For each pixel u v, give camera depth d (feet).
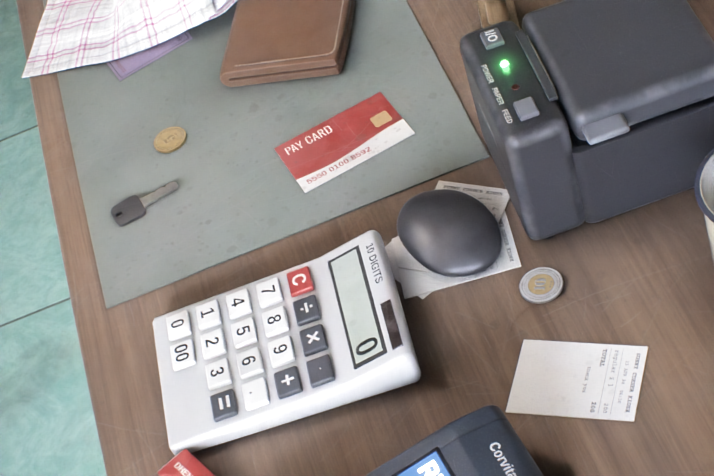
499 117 2.918
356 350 2.924
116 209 3.458
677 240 3.002
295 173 3.395
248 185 3.412
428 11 3.675
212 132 3.565
